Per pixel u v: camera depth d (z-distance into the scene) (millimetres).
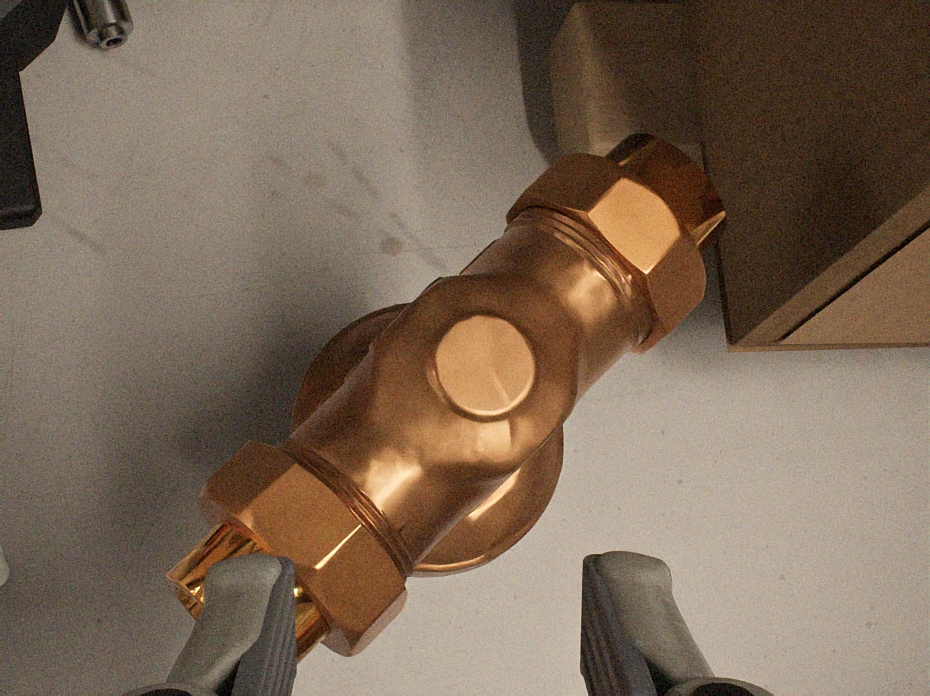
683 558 440
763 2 399
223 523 294
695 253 317
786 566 446
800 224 385
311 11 464
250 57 456
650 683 217
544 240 313
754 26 405
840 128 363
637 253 310
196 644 227
